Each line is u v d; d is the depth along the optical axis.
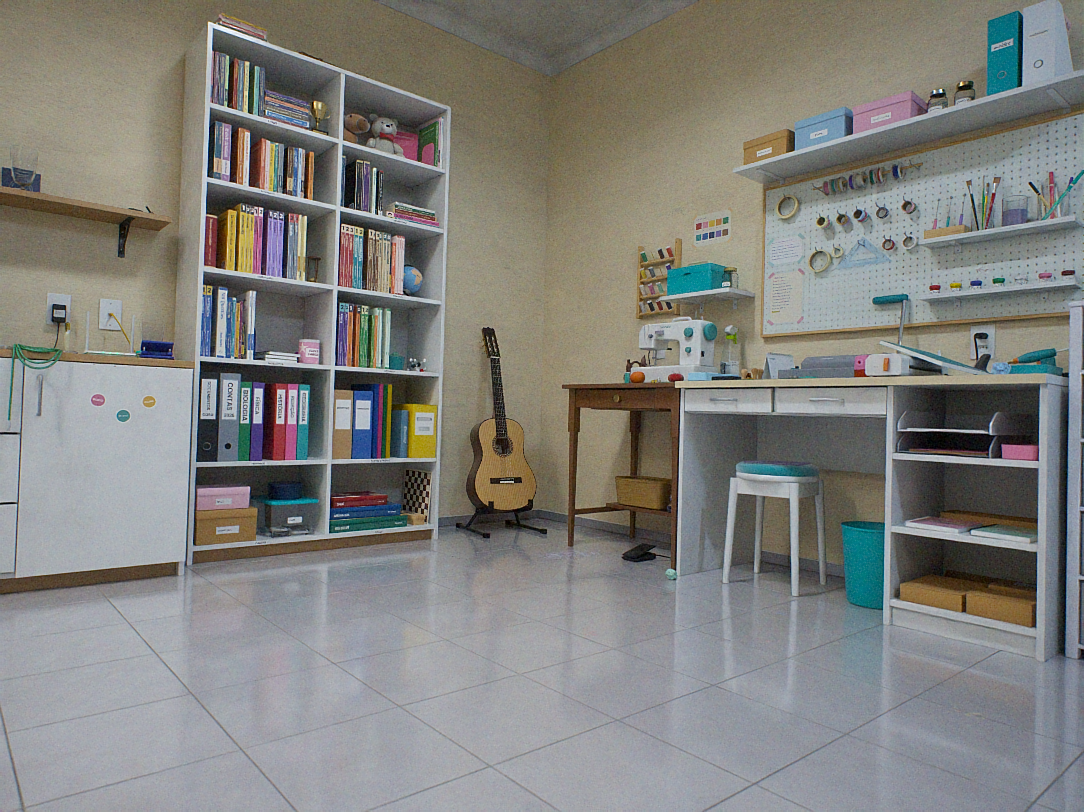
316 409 3.183
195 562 2.762
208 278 2.911
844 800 1.162
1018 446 1.947
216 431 2.797
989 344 2.474
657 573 2.818
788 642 1.984
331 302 3.103
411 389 3.627
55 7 2.718
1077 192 2.284
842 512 2.855
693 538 2.839
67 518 2.319
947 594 2.078
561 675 1.684
